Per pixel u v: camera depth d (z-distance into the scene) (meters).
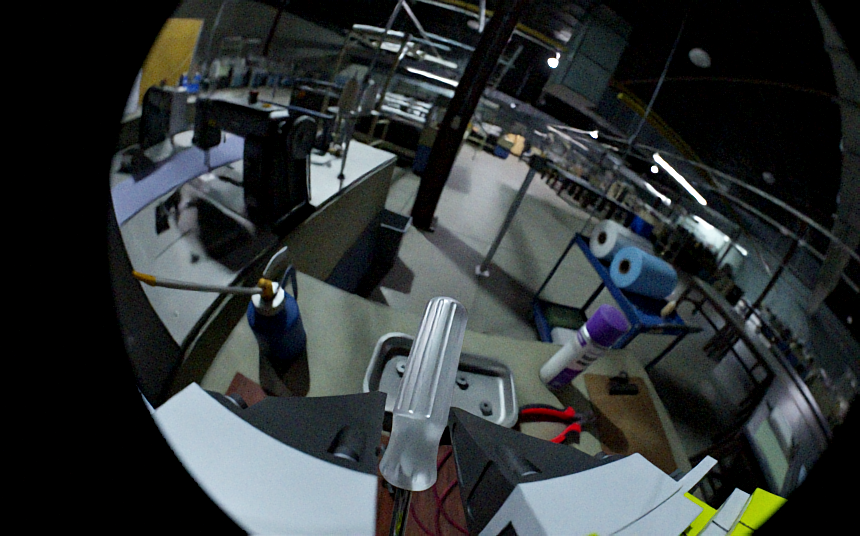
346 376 0.256
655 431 0.332
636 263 1.080
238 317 0.243
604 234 1.440
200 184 0.294
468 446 0.054
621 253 1.208
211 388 0.092
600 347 0.333
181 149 0.283
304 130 0.376
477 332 0.460
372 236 1.309
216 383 0.104
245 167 0.315
